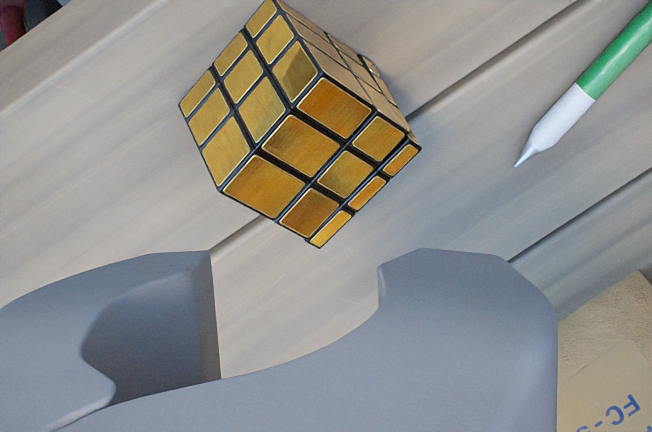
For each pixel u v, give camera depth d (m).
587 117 0.515
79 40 0.416
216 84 0.419
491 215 0.536
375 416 0.123
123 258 0.478
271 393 0.130
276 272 0.513
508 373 0.131
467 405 0.124
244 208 0.482
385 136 0.403
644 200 0.566
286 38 0.398
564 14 0.475
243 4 0.417
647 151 0.543
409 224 0.522
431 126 0.487
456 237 0.538
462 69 0.472
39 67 0.419
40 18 1.212
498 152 0.510
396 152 0.409
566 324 0.605
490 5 0.455
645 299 0.589
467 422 0.121
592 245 0.576
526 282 0.171
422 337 0.142
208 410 0.126
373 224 0.514
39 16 1.214
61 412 0.128
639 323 0.583
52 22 0.433
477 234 0.541
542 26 0.478
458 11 0.452
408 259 0.189
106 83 0.420
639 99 0.518
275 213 0.408
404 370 0.133
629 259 0.593
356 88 0.395
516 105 0.495
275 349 0.547
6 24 1.294
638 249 0.590
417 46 0.456
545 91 0.496
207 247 0.489
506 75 0.482
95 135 0.433
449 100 0.481
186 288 0.183
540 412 0.136
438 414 0.123
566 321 0.606
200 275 0.194
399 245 0.528
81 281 0.177
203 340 0.194
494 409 0.123
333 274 0.526
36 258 0.462
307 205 0.411
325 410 0.125
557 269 0.579
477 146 0.504
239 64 0.413
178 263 0.192
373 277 0.537
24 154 0.428
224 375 0.547
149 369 0.174
